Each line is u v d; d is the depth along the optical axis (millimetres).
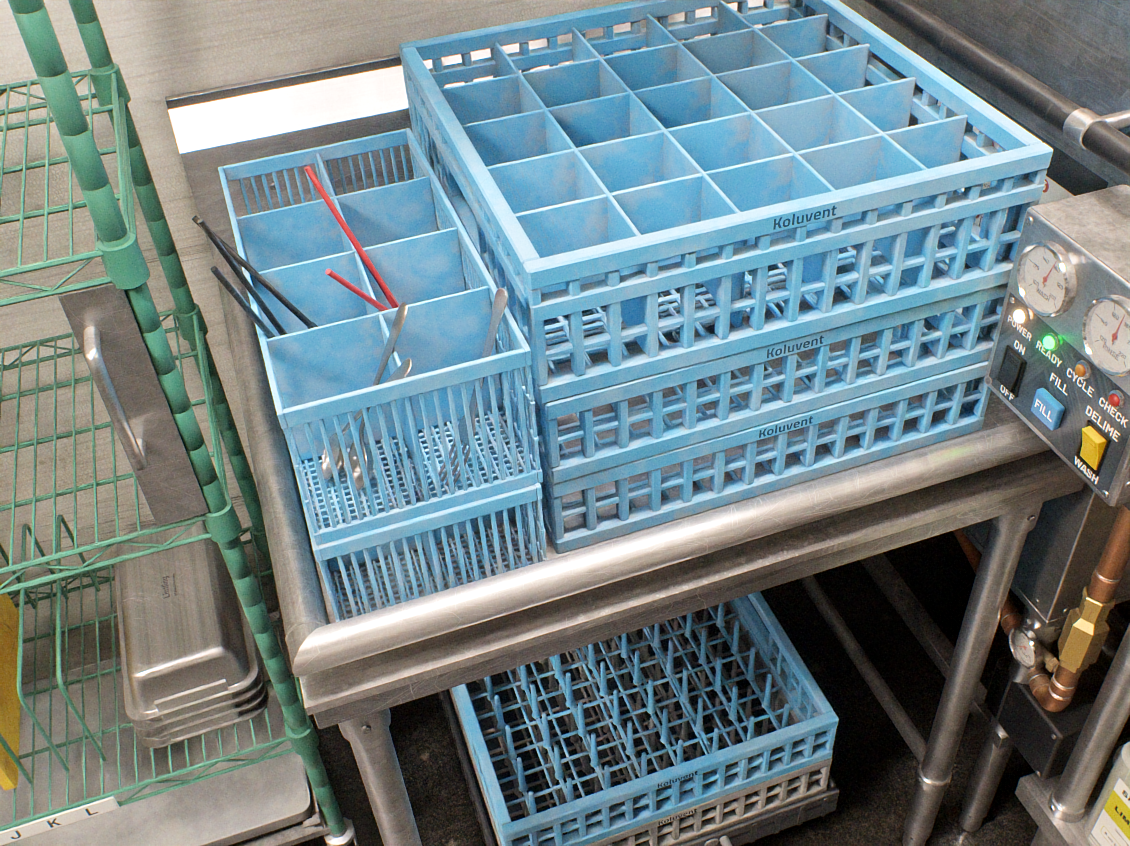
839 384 1125
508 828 1489
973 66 1156
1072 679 1406
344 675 1037
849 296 1083
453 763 1948
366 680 1032
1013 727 1570
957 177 993
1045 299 1034
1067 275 989
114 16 1311
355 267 1043
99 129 1386
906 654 2070
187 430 1140
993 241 1059
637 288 953
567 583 1030
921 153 1102
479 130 1137
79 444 1659
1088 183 1141
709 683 1884
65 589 1723
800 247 984
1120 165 997
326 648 981
